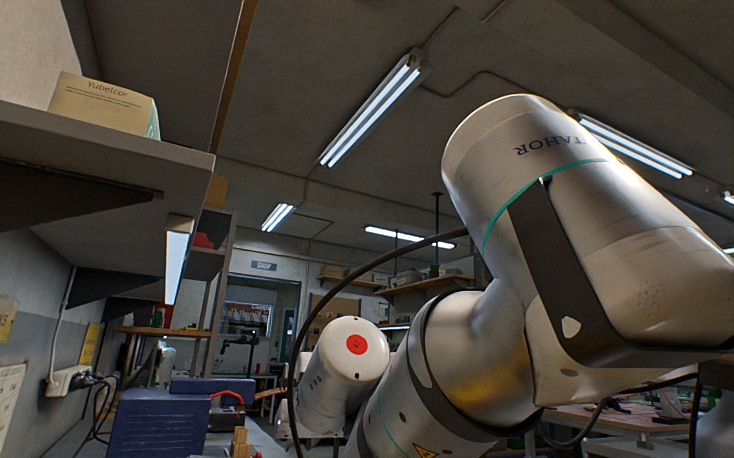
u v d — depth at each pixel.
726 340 0.196
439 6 1.874
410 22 1.974
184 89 0.902
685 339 0.174
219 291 1.899
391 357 0.548
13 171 0.396
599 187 0.191
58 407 1.122
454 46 2.109
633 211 0.177
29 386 0.824
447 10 1.893
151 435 0.948
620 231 0.172
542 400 0.222
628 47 1.762
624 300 0.156
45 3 0.545
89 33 0.742
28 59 0.530
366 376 0.482
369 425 0.352
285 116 2.834
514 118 0.245
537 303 0.189
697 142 2.855
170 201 0.481
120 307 1.574
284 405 0.637
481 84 2.387
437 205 3.965
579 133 0.229
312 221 5.104
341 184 3.927
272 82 2.480
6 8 0.454
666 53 1.955
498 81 2.353
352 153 3.304
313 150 3.292
